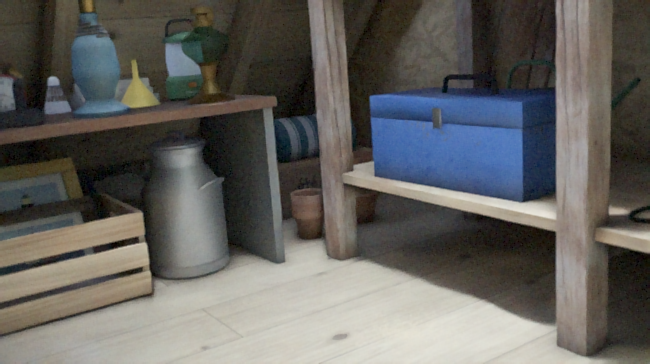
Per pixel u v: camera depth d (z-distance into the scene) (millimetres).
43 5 1731
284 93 2533
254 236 1797
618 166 1527
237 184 1824
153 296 1562
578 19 1036
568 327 1156
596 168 1082
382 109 1539
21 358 1292
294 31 2282
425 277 1556
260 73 2372
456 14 1893
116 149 2325
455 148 1387
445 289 1476
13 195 1625
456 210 2096
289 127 2185
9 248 1380
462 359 1163
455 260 1653
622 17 1581
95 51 1437
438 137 1419
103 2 1817
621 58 1601
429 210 2118
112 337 1356
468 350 1194
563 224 1127
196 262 1658
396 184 1510
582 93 1053
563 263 1141
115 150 2326
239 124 1751
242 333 1330
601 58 1051
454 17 2011
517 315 1320
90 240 1472
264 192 1706
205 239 1661
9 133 1315
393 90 2298
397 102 1496
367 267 1649
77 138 2188
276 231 1703
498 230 1865
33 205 1637
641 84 1572
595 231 1102
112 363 1244
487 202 1304
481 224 1932
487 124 1310
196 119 2404
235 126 1772
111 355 1277
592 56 1037
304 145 2194
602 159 1088
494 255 1668
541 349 1178
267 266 1710
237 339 1305
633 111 1600
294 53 2374
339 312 1396
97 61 1440
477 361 1153
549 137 1304
